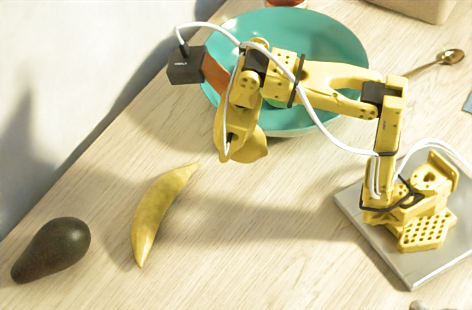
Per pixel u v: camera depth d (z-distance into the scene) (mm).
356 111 1168
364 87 1178
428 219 1343
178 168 1420
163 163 1454
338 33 1524
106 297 1319
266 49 1192
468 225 1355
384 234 1350
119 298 1318
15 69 1292
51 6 1303
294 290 1319
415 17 1619
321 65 1188
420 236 1327
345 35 1515
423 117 1494
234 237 1372
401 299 1305
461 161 1384
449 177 1317
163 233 1379
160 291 1323
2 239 1427
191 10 1628
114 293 1323
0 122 1311
